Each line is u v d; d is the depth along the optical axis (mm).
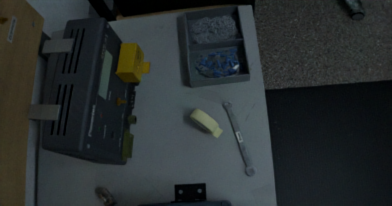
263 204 549
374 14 1492
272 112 1404
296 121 1376
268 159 573
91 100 450
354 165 1276
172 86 644
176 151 601
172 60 663
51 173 620
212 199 564
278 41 1513
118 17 1117
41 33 662
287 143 1351
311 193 1268
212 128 565
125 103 590
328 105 1377
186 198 568
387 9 1491
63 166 621
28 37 609
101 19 485
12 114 542
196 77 639
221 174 576
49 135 434
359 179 1254
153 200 577
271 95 1429
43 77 786
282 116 1392
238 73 630
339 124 1343
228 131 600
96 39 474
